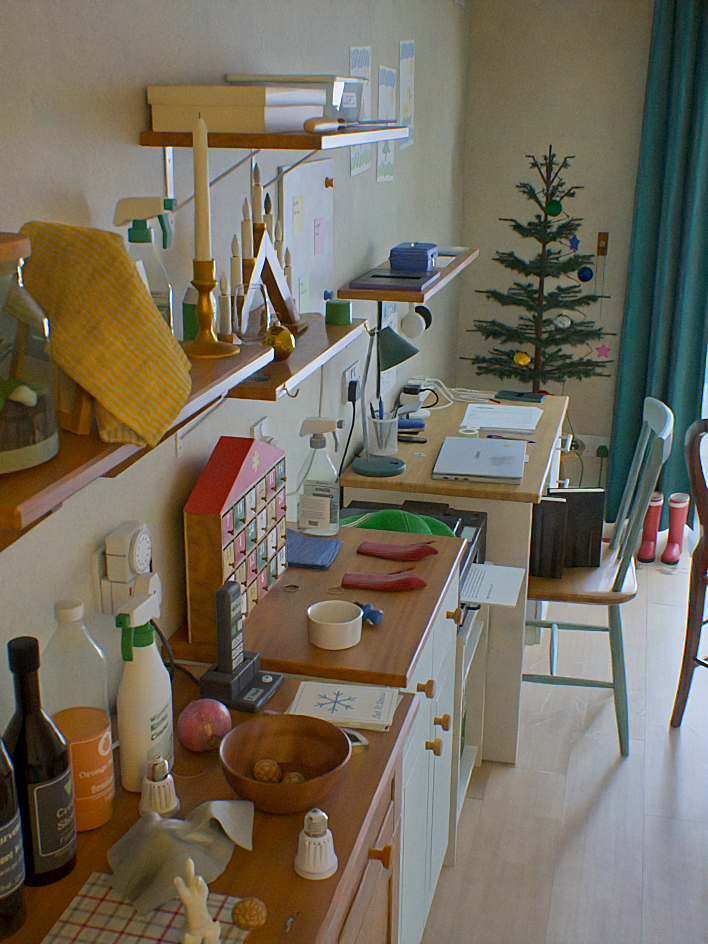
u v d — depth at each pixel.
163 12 1.687
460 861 2.632
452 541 2.335
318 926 1.245
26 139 1.346
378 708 1.679
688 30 4.031
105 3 1.509
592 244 4.521
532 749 3.090
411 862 2.056
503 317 4.689
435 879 2.410
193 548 1.833
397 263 3.035
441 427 3.332
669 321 4.457
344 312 2.180
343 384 2.923
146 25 1.635
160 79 1.696
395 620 1.978
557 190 4.203
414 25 3.409
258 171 1.899
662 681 3.460
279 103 1.648
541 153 4.465
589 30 4.295
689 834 2.738
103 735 1.378
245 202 1.863
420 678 1.991
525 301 4.124
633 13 4.243
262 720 1.539
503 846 2.686
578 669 3.527
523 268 4.198
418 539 2.343
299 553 2.245
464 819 2.786
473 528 2.697
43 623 1.485
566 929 2.420
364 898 1.546
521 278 4.625
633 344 4.437
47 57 1.377
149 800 1.421
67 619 1.333
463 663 2.463
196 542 1.828
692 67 4.169
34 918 1.252
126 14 1.571
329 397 2.804
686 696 3.186
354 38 2.752
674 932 2.414
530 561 3.050
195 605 1.863
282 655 1.849
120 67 1.566
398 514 2.573
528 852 2.666
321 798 1.433
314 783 1.402
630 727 3.204
